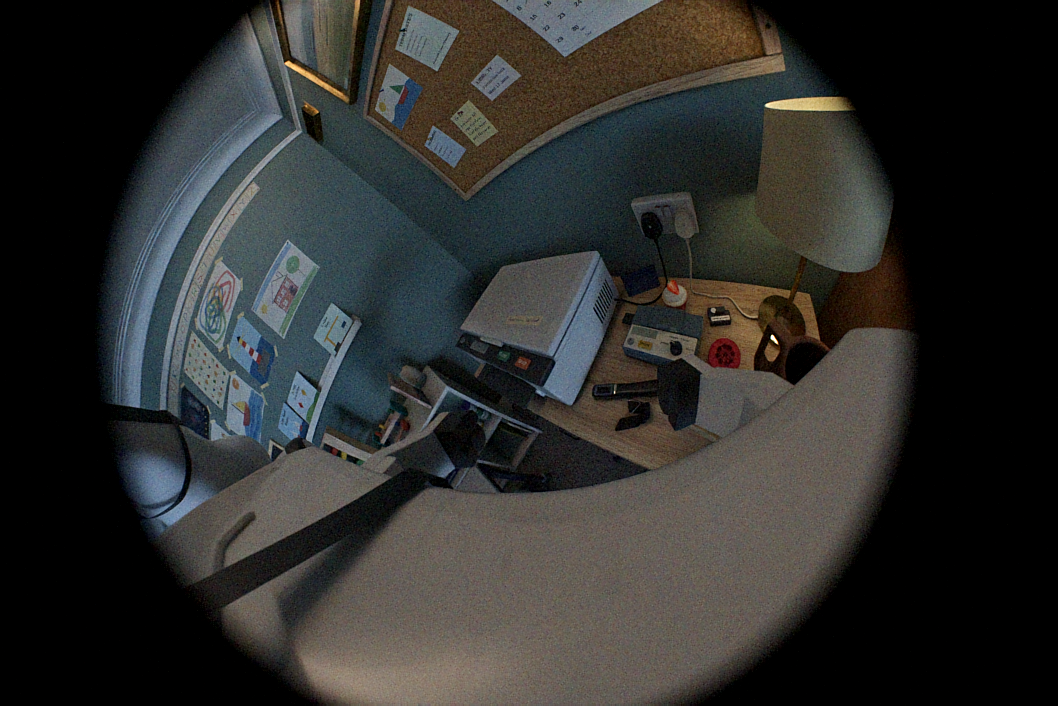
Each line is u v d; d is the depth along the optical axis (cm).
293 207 51.0
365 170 64.2
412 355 108.8
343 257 78.1
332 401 81.9
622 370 42.0
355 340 88.7
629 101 13.5
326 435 61.6
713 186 17.3
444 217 81.0
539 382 37.8
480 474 67.3
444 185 60.9
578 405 45.0
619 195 35.6
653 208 30.2
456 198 65.7
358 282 85.7
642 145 21.2
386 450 5.6
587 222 48.9
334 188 63.7
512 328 49.1
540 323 43.3
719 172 14.0
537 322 44.1
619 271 57.8
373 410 97.2
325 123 31.0
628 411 36.0
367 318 91.5
